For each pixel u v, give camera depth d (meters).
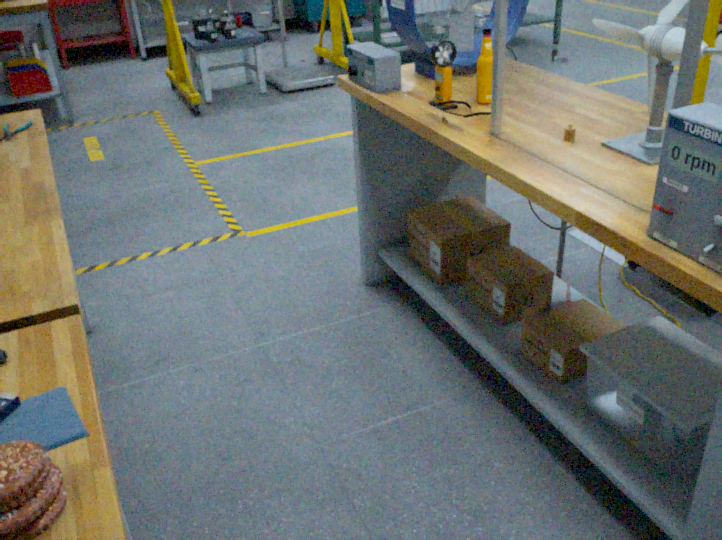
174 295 3.083
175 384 2.545
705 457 1.443
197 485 2.119
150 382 2.563
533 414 2.310
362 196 2.856
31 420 1.039
